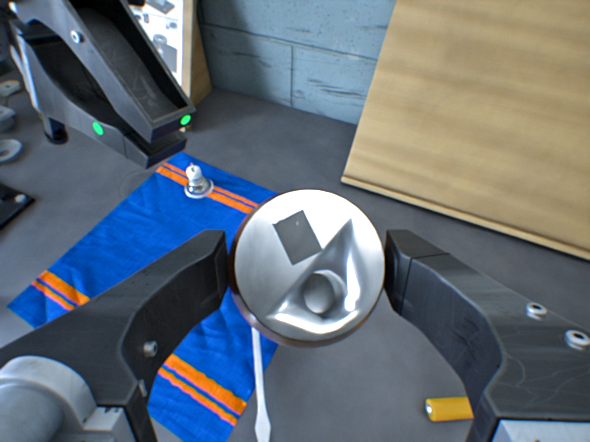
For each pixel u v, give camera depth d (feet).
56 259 1.510
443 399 1.108
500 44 1.311
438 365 1.240
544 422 0.172
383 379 1.209
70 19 0.362
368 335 1.307
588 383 0.190
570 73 1.269
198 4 1.940
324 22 1.716
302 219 0.364
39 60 0.459
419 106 1.511
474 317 0.263
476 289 0.281
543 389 0.188
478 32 1.321
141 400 0.203
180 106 0.458
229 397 1.168
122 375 0.205
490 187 1.542
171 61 1.889
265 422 1.073
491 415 0.179
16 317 1.344
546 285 1.444
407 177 1.667
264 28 1.883
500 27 1.289
